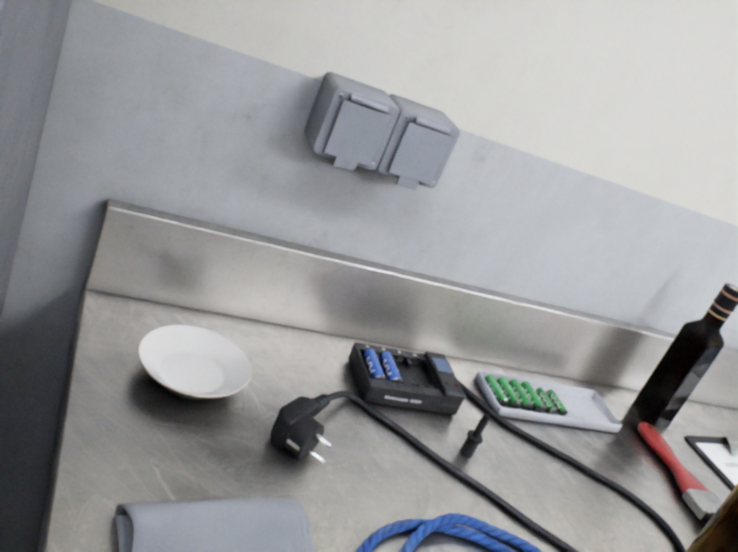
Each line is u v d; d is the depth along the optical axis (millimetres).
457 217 884
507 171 872
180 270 784
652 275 1030
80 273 778
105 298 764
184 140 740
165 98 714
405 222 866
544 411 932
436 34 762
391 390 791
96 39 670
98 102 697
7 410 835
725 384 1166
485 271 938
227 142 754
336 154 732
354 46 743
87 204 743
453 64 784
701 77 887
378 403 795
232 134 751
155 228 752
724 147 953
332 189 816
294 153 782
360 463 703
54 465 569
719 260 1055
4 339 790
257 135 760
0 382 814
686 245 1021
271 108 750
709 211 1001
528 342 991
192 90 718
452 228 890
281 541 561
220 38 701
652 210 970
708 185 977
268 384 751
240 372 718
